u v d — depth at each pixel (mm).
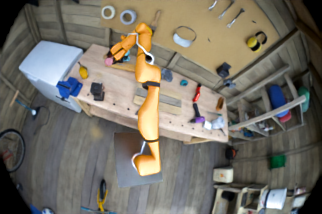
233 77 1075
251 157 1619
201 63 958
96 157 1229
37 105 1005
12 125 475
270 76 802
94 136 1333
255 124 1158
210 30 650
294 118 961
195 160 1785
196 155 1833
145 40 486
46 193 562
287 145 961
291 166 722
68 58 775
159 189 1362
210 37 702
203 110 1096
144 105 443
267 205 602
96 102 722
